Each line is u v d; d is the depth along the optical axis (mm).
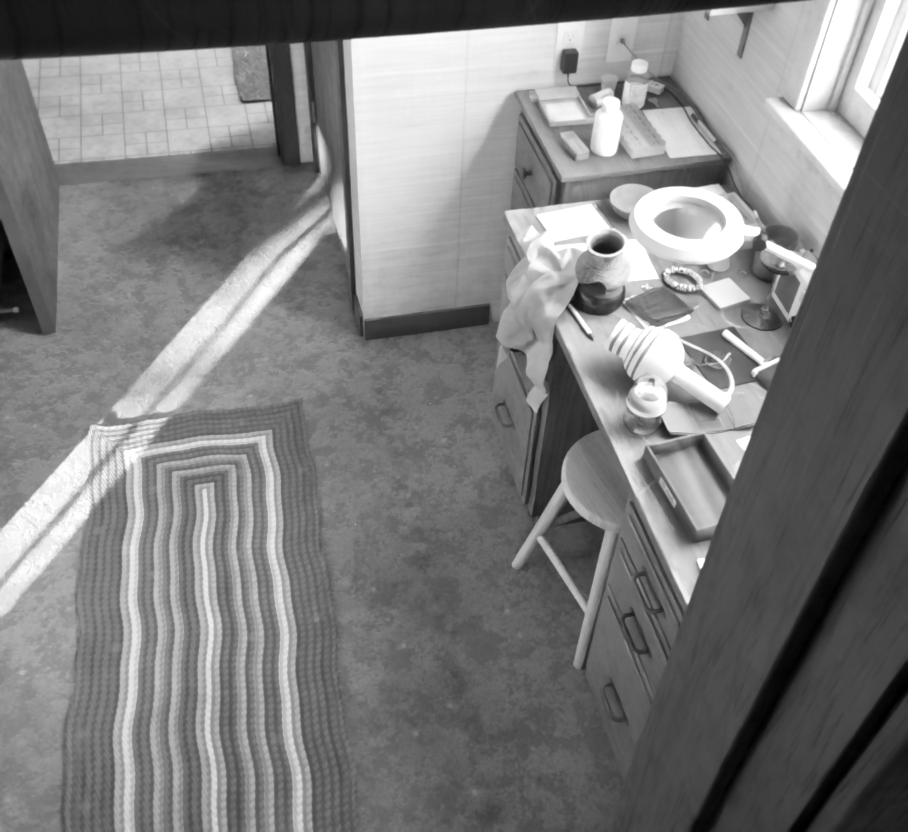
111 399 2881
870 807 424
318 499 2661
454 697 2286
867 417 341
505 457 2789
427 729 2232
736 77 2362
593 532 2622
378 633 2392
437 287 3021
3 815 2079
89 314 3124
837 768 426
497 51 2517
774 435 426
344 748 2187
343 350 3061
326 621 2400
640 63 2470
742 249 2252
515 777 2166
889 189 331
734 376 1969
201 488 2665
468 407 2916
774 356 1994
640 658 1854
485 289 3073
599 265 2002
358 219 2799
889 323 323
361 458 2765
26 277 2876
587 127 2475
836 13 1974
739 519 470
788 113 2115
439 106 2586
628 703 1963
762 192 2319
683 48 2600
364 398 2924
